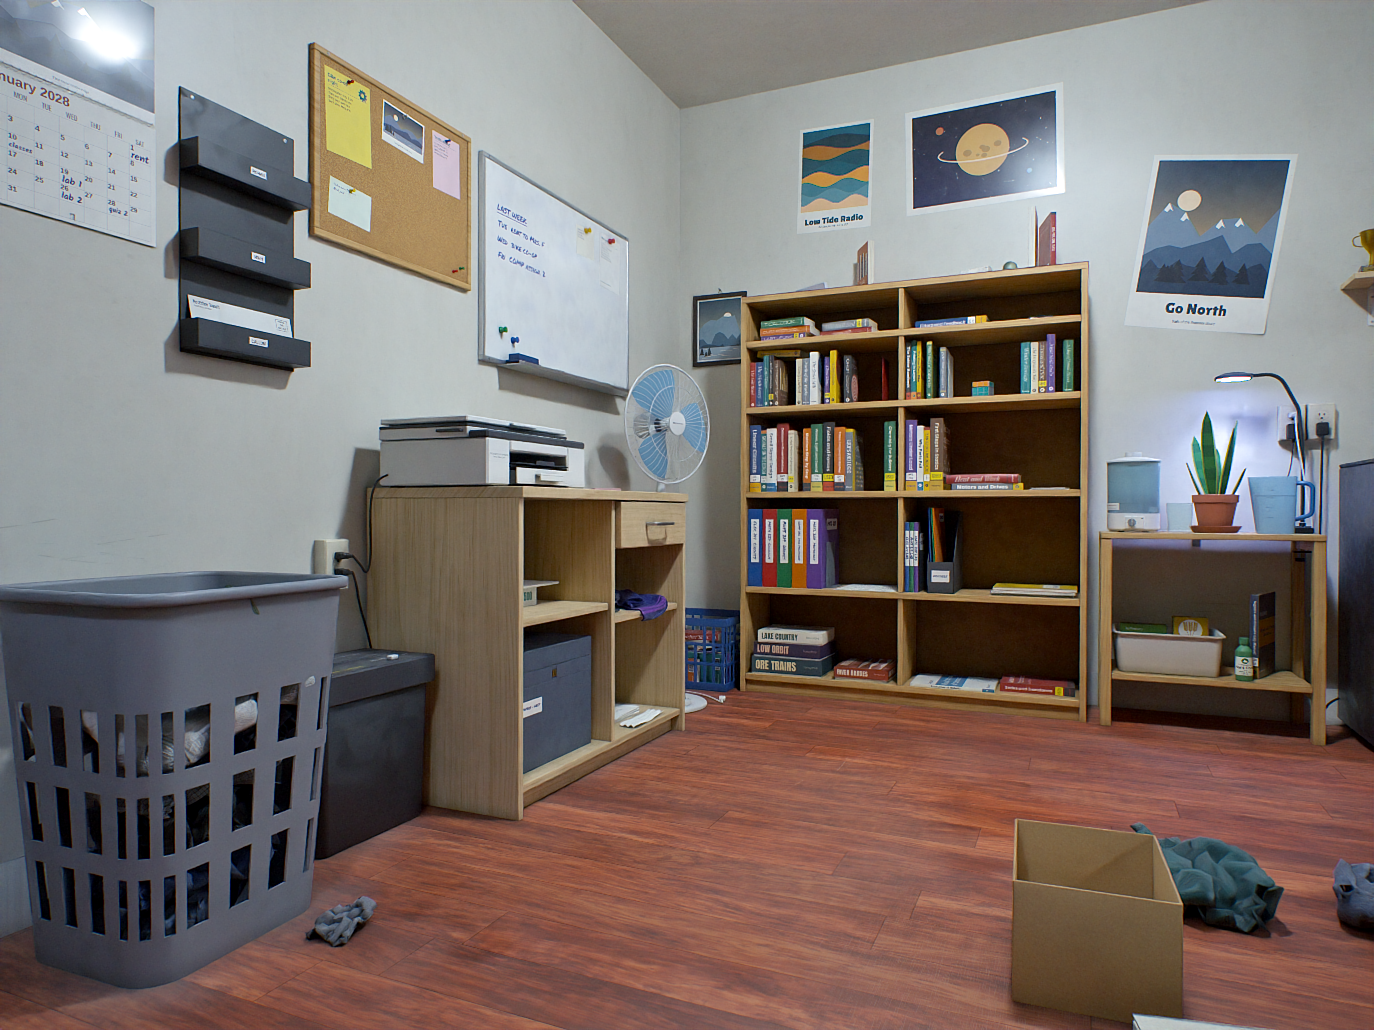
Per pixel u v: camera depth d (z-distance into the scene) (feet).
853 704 10.307
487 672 6.507
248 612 4.451
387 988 4.153
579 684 7.515
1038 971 4.015
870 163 11.383
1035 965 4.019
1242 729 9.161
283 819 4.752
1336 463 9.361
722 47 10.834
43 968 4.326
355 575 6.944
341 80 6.737
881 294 10.567
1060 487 9.632
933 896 5.161
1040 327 9.768
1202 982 4.223
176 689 4.110
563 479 7.296
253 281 6.062
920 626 11.083
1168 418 10.005
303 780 4.865
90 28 5.067
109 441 5.182
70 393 4.981
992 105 10.769
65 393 4.956
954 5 9.924
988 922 4.836
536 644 7.166
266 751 4.615
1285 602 9.553
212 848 4.346
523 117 9.001
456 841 6.003
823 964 4.383
